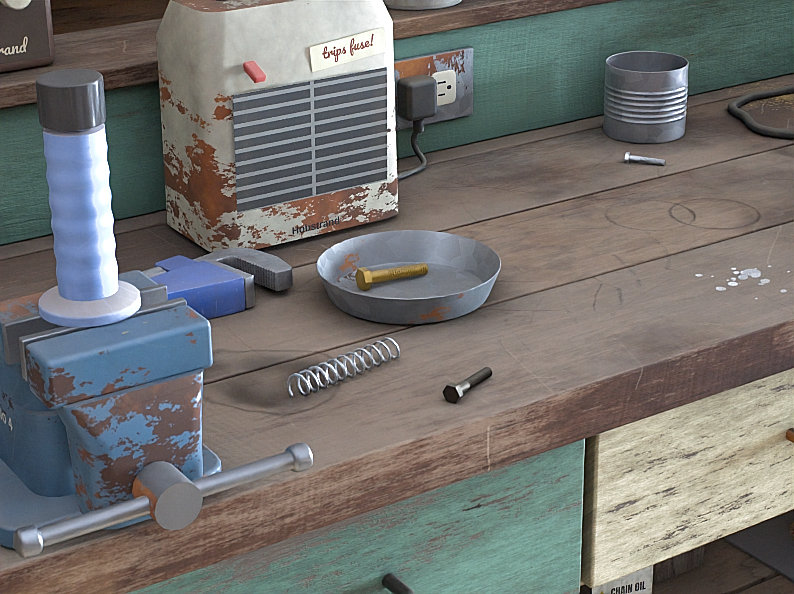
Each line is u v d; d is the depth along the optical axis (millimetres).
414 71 1647
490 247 1456
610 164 1659
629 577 1977
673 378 1254
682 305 1334
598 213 1531
